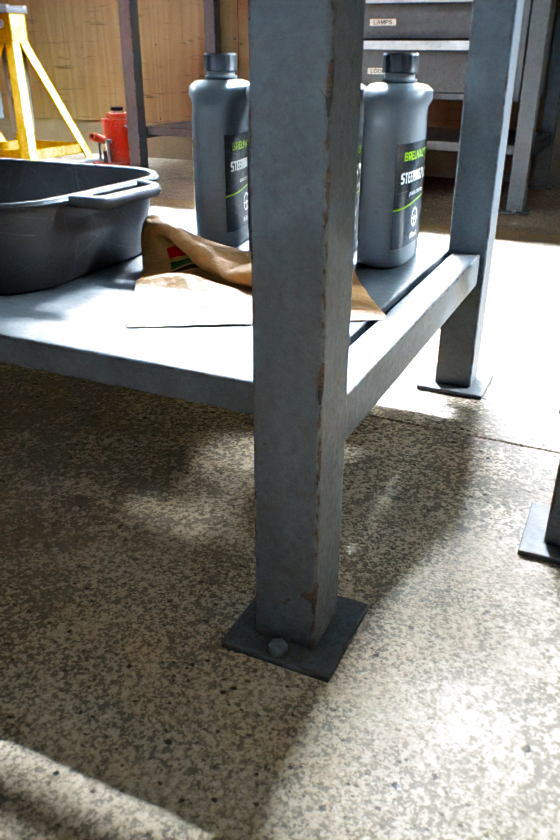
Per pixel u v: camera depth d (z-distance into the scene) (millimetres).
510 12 815
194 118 877
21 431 898
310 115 397
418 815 443
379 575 652
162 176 2873
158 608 610
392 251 854
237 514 738
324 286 435
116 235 847
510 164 2798
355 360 599
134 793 455
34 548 684
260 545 538
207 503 756
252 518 732
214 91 868
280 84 397
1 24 3039
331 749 486
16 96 3084
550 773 470
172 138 3345
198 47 3122
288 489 507
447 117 2824
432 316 749
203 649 568
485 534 710
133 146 2677
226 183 903
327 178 408
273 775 468
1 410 951
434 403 982
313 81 389
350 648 571
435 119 2845
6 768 470
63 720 505
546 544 686
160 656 561
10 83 3166
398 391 1016
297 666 545
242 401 568
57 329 662
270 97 402
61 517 730
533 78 2059
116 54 3292
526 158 2150
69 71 3426
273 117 406
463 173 904
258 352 472
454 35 2102
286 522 519
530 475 812
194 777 466
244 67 3075
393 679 542
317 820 440
